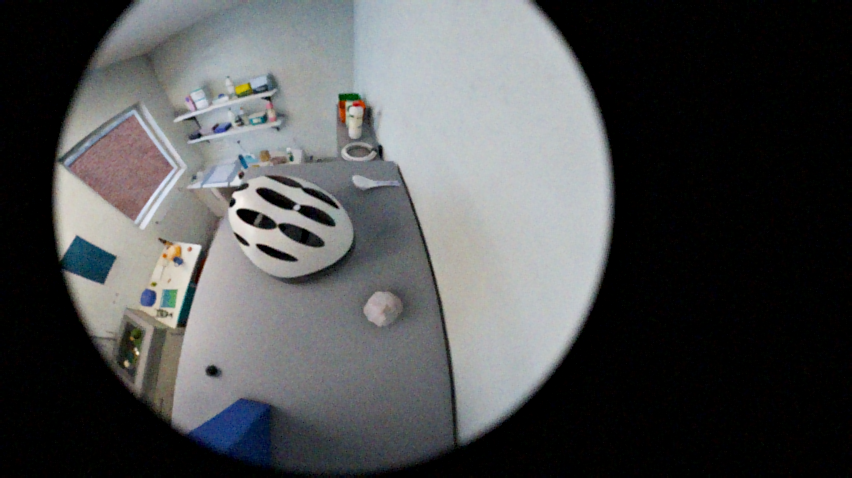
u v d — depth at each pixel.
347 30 1.059
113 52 0.426
